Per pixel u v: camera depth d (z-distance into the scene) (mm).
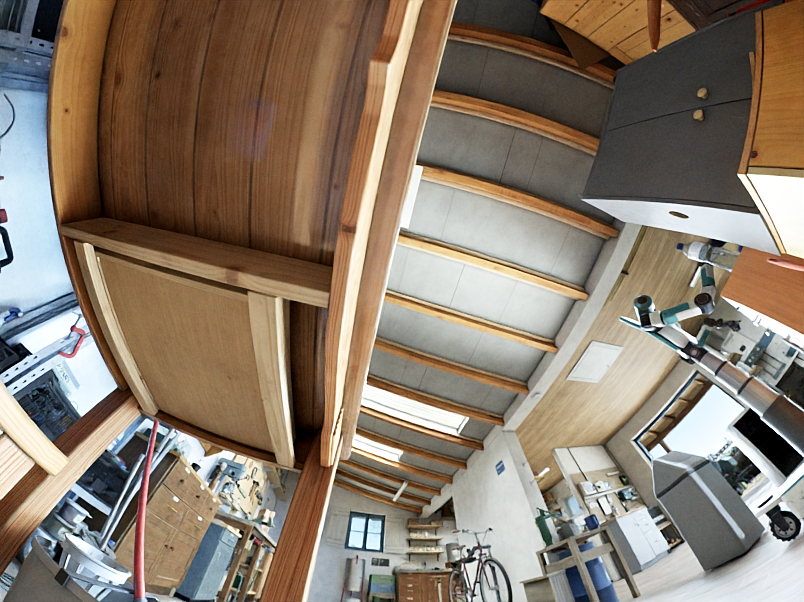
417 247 2191
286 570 224
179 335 301
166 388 367
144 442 935
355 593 2677
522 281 2110
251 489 2629
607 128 788
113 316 287
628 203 713
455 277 2250
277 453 395
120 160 241
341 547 3434
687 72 359
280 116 241
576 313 2008
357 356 399
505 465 2374
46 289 448
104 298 261
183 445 1412
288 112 240
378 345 2628
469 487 2936
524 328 2278
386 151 263
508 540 1784
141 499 314
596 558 964
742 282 476
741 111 229
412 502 4341
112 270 252
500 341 2394
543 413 3075
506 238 2003
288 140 255
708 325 959
